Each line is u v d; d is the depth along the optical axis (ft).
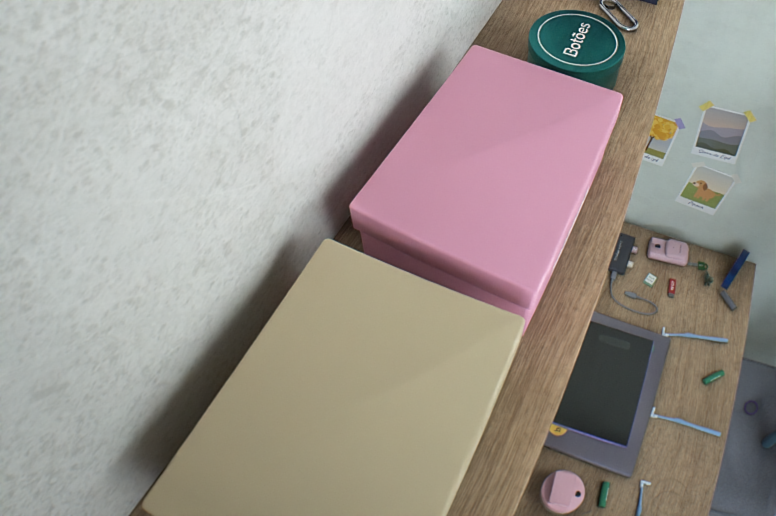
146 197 0.905
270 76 1.156
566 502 2.896
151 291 0.956
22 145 0.668
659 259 4.454
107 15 0.760
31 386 0.720
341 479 0.889
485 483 1.093
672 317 4.084
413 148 1.528
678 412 3.495
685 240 4.659
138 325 0.937
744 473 3.761
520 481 1.095
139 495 1.000
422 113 1.628
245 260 1.222
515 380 1.289
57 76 0.703
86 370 0.829
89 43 0.741
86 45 0.737
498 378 1.052
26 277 0.699
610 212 1.679
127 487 0.960
